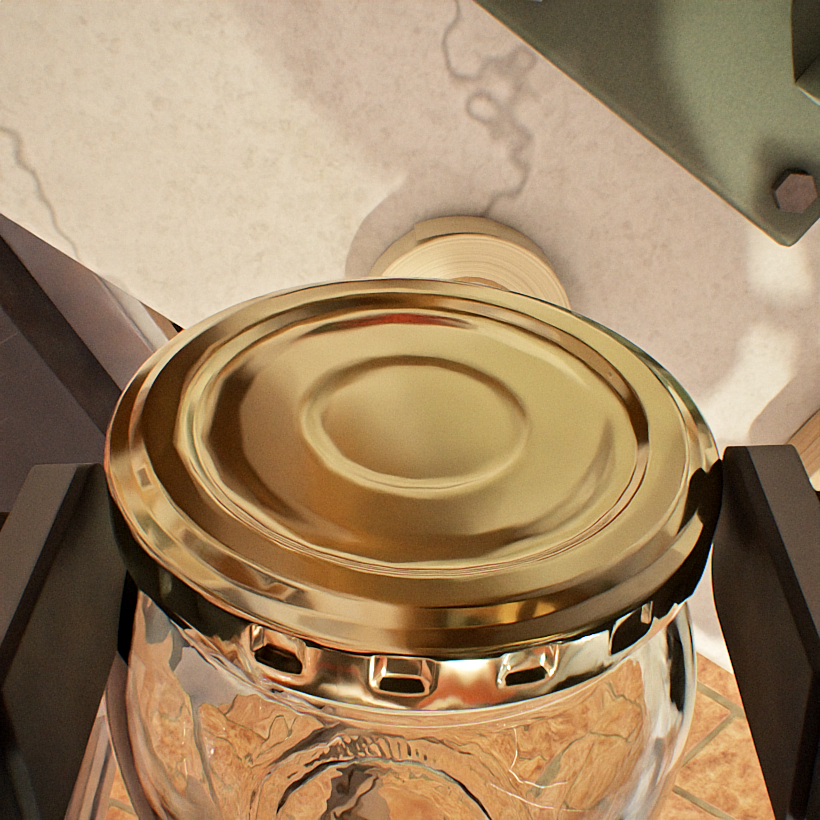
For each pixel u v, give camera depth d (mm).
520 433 137
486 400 141
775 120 416
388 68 414
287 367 144
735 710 1730
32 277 1219
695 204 442
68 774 123
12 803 112
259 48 409
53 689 120
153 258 440
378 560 119
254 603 114
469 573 117
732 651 135
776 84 410
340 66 413
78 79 410
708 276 455
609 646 118
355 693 115
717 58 405
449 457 133
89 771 1393
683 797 1798
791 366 474
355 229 439
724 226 447
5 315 1133
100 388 1237
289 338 149
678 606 126
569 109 424
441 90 419
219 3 402
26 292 1190
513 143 429
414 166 430
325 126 422
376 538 121
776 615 115
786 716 113
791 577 114
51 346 1182
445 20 408
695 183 439
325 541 121
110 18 402
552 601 116
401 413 138
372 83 416
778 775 116
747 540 126
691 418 141
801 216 432
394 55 413
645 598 119
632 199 440
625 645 120
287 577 115
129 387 141
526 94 421
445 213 439
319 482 128
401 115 422
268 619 113
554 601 116
